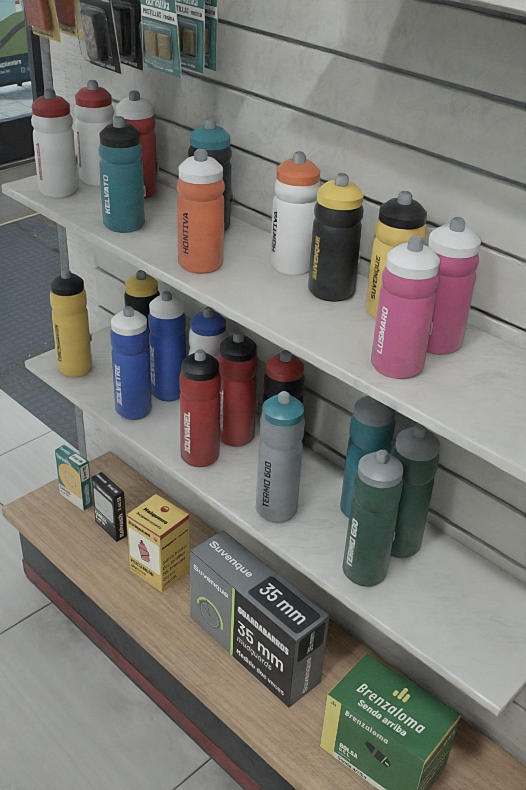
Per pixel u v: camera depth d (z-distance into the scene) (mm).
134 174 1445
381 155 1291
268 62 1377
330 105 1322
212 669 1749
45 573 2153
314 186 1322
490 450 1047
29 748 1870
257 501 1502
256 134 1459
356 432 1414
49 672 2033
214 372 1509
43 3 1439
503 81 1107
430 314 1117
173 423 1725
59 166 1574
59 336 1784
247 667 1747
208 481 1587
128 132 1412
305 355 1219
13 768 1830
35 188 1645
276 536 1479
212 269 1386
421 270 1070
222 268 1406
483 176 1183
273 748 1610
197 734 1864
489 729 1655
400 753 1459
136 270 1874
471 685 1247
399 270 1077
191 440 1578
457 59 1141
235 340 1563
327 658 1784
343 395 1557
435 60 1165
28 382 2997
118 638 1978
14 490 2544
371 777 1549
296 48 1326
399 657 1740
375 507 1290
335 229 1261
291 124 1394
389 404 1138
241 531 1981
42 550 2020
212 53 1327
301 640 1584
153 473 2170
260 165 1480
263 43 1369
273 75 1381
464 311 1183
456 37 1129
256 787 1756
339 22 1251
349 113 1303
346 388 1544
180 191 1319
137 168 1444
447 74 1160
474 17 1101
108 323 2044
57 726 1917
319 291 1322
